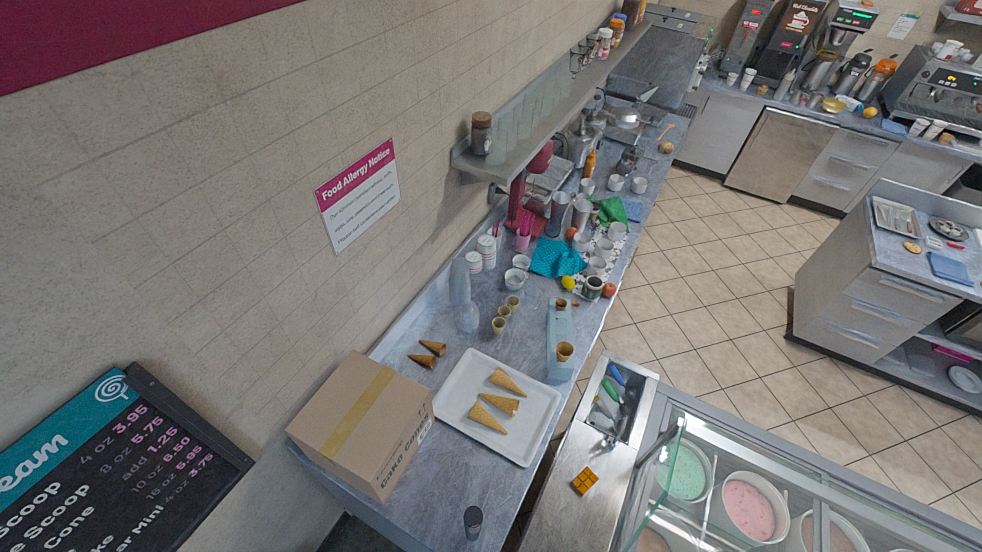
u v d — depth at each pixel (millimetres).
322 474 1320
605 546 1228
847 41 3351
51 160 542
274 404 1162
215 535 1149
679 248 3460
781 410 2518
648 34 2964
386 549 1928
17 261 550
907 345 2722
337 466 1145
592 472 1354
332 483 1353
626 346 2771
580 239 2116
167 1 587
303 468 1440
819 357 2797
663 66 3051
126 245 665
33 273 571
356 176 1095
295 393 1231
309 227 1019
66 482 707
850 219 2650
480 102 1561
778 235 3651
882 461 2336
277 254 960
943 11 3065
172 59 622
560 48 2101
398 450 1199
